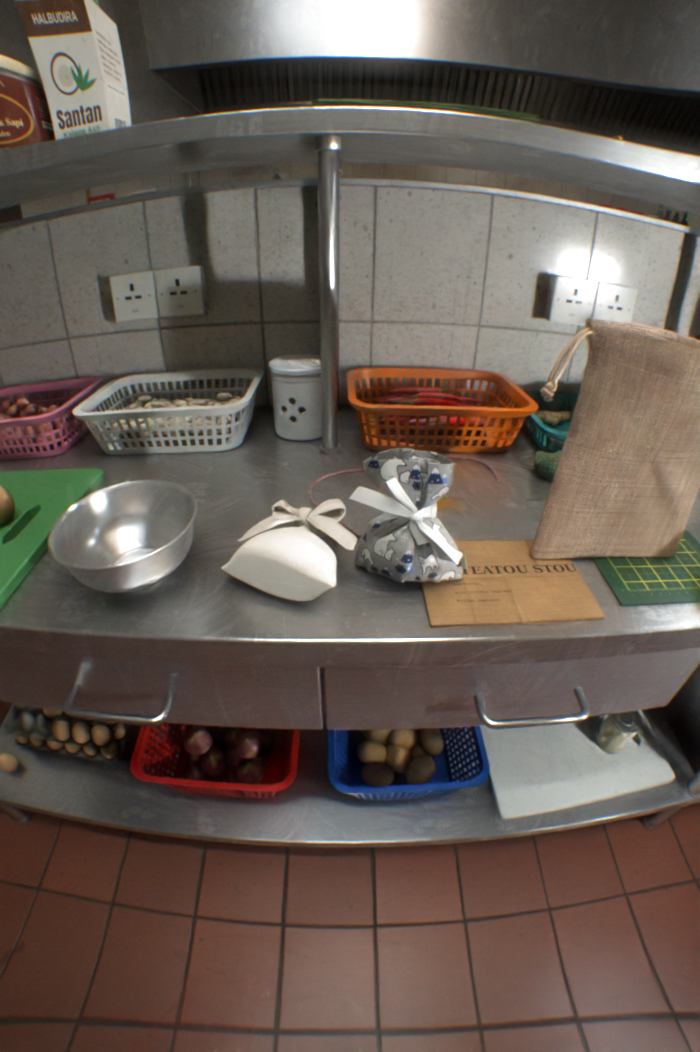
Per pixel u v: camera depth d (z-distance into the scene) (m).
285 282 0.730
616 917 0.741
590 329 0.342
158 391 0.795
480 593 0.427
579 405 0.375
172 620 0.399
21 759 0.831
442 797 0.825
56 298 0.719
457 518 0.541
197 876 0.845
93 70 0.413
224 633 0.388
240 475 0.625
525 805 0.786
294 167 2.387
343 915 0.792
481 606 0.412
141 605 0.413
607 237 0.665
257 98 2.000
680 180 0.421
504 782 0.830
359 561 0.455
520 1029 0.607
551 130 0.401
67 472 0.606
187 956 0.701
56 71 0.415
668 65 1.354
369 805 0.814
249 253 0.699
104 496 0.460
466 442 0.698
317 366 0.676
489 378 0.786
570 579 0.442
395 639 0.386
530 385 0.841
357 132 0.416
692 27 1.298
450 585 0.436
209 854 0.890
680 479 0.405
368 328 0.781
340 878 0.860
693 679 0.888
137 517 0.484
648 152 0.404
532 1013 0.624
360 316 0.768
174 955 0.699
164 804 0.795
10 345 0.764
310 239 0.688
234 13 1.280
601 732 0.870
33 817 0.900
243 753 0.805
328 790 0.840
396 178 2.433
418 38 1.337
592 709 0.488
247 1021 0.618
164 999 0.635
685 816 0.904
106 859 0.848
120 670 0.433
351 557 0.478
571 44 1.328
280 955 0.719
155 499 0.481
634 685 0.463
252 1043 0.594
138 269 0.703
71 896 0.766
